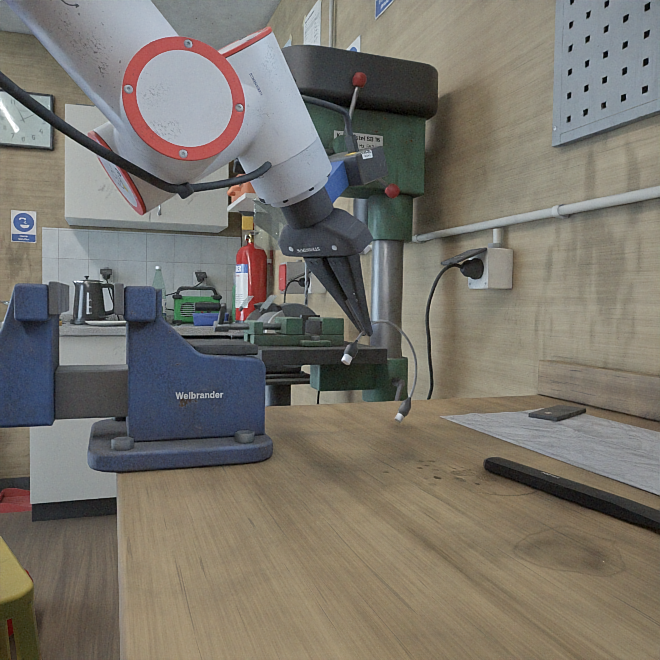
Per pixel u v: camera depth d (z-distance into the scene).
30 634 0.787
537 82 1.084
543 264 1.070
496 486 0.509
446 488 0.501
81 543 2.546
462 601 0.310
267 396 1.864
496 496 0.482
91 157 2.974
